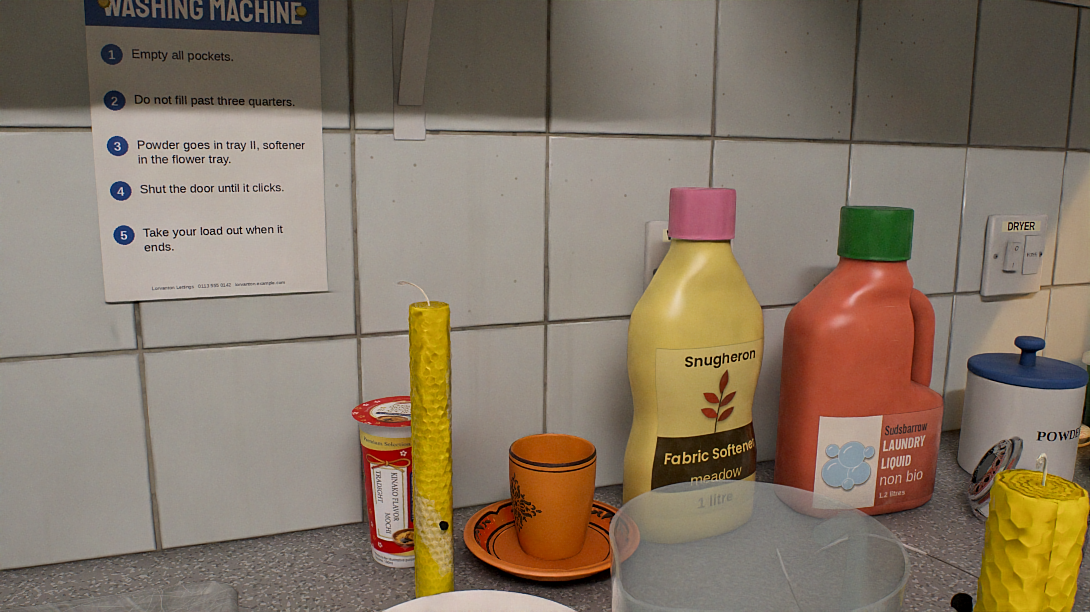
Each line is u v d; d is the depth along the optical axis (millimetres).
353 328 600
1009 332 858
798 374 636
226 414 578
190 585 525
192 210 544
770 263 727
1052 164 839
